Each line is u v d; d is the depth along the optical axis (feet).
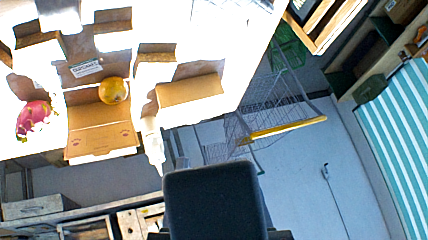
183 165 0.761
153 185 8.792
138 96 2.367
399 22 6.642
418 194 7.885
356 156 10.774
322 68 9.942
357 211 9.652
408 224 8.372
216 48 1.972
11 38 1.305
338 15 2.994
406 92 7.895
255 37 2.143
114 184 8.539
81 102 2.144
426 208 7.554
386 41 6.822
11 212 5.429
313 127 10.994
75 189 8.175
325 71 9.758
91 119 2.136
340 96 9.498
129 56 1.732
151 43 1.833
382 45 8.494
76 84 1.922
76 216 6.021
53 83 1.805
